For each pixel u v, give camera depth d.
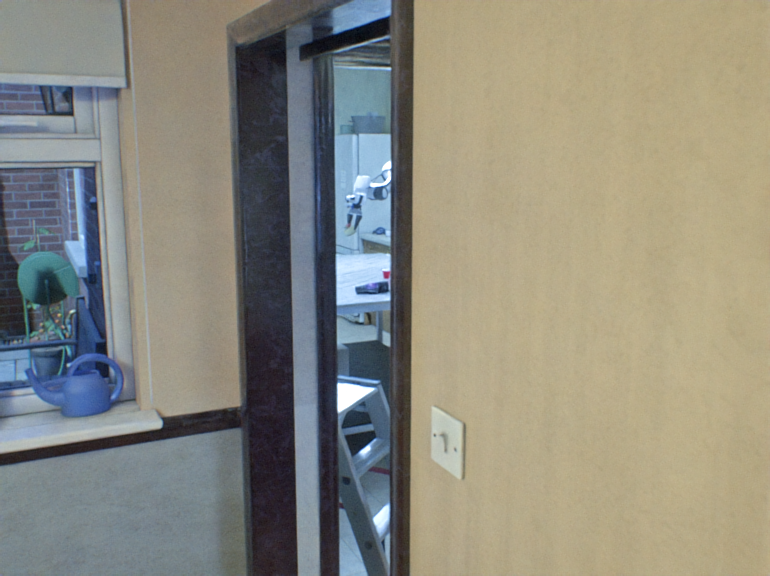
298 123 2.180
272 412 2.165
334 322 2.323
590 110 0.790
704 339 0.680
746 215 0.631
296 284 2.260
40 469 2.030
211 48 2.041
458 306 1.064
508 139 0.925
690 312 0.692
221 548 2.297
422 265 1.151
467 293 1.040
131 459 2.132
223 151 2.101
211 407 2.209
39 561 2.069
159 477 2.176
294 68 2.149
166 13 1.977
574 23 0.802
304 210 2.232
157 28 1.974
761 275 0.622
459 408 1.084
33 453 2.001
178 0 1.985
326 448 2.377
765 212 0.614
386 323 7.160
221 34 2.046
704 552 0.700
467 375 1.057
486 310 1.000
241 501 2.300
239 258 2.077
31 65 1.846
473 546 1.080
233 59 1.978
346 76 7.685
